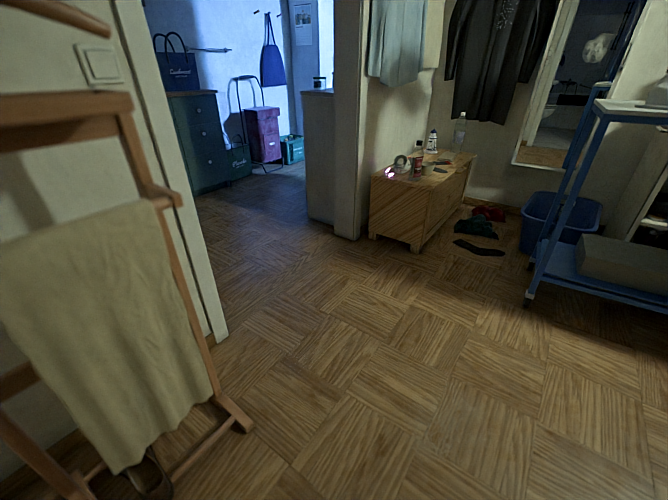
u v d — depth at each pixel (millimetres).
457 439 1000
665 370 1222
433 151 2319
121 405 646
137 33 772
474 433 1016
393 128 2096
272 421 1052
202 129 2599
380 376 1202
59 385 539
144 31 782
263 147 3271
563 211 1262
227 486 891
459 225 2278
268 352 1303
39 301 477
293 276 1764
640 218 1545
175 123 2406
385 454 963
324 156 2079
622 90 1827
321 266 1851
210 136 2677
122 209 543
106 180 829
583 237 1496
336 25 1547
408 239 1949
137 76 801
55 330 504
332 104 1872
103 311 562
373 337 1373
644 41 1698
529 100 2103
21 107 390
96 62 725
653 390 1148
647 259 1328
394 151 2220
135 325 613
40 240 460
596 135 1104
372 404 1104
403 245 2062
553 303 1563
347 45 1558
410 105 2201
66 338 520
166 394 721
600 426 1035
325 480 903
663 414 1070
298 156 3771
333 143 1990
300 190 2953
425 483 896
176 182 970
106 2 719
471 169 2515
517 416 1065
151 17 2394
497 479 904
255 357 1281
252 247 2044
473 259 1913
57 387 536
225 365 1247
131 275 579
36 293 472
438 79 2374
